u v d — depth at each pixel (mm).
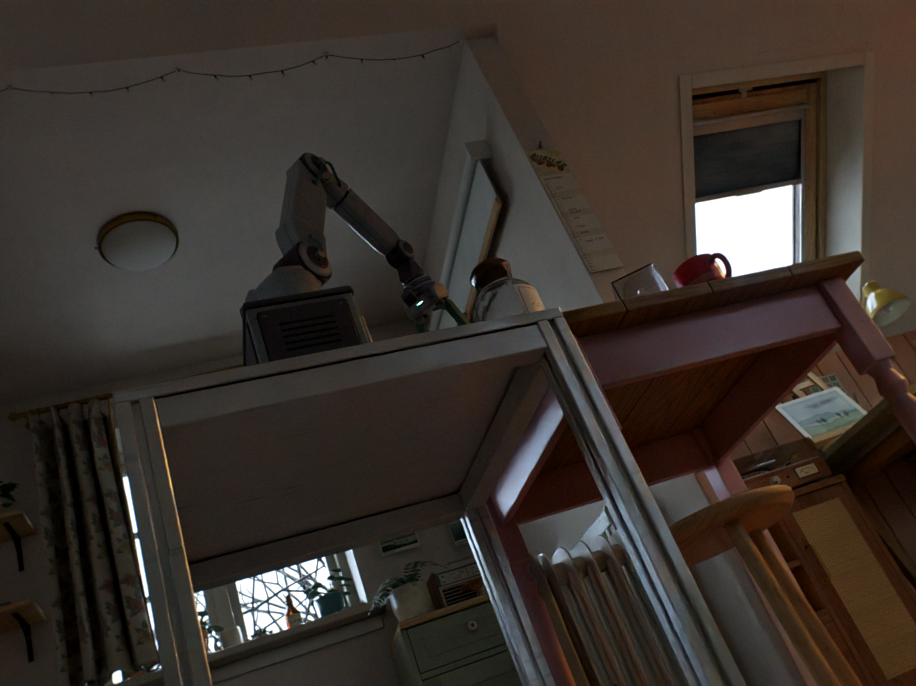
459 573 3071
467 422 1245
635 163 2909
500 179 2596
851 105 3254
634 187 2930
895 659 2316
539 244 2433
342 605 3181
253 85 2485
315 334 1189
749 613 1832
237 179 2772
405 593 2901
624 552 1887
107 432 3309
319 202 1541
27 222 2609
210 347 3495
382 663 3030
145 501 833
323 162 1599
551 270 2395
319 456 1163
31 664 2846
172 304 3180
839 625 2344
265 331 1175
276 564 1345
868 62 3158
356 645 3049
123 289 3015
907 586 2443
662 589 902
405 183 3082
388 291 3618
